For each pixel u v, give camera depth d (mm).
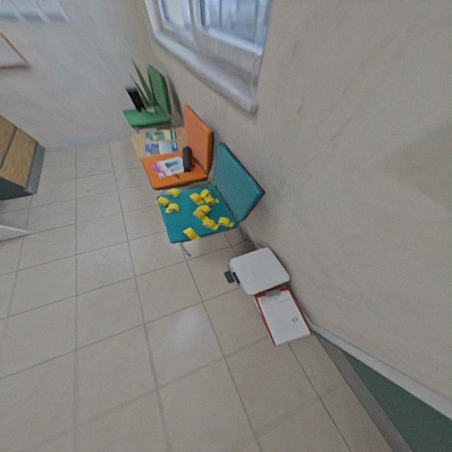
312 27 263
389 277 341
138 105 1366
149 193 1466
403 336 377
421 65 185
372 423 719
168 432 687
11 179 1236
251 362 824
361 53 225
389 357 451
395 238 295
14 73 1233
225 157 623
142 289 1005
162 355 829
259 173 647
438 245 244
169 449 663
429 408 391
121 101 1626
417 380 398
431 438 431
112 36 1220
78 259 1100
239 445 674
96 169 1630
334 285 532
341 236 409
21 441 662
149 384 767
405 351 391
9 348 826
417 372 387
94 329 882
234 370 805
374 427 713
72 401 729
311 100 320
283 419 718
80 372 783
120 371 790
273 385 779
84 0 1045
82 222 1269
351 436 696
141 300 970
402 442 571
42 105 1459
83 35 1173
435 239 244
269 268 741
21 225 1236
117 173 1606
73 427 686
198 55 768
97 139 1893
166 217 800
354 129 275
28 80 1290
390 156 248
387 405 552
